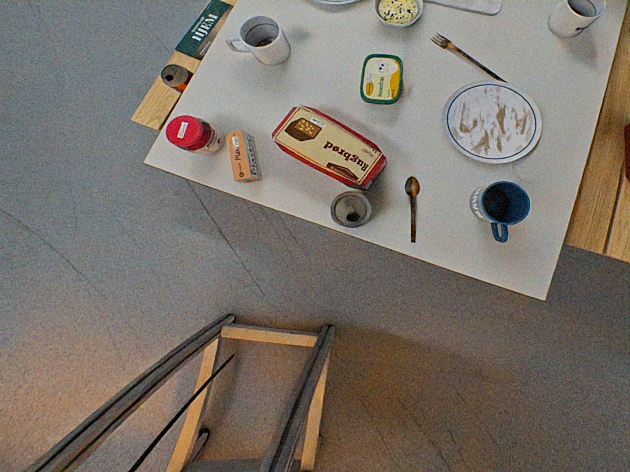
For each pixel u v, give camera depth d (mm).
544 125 766
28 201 1461
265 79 797
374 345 1321
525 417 1265
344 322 1341
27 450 1286
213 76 799
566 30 783
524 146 741
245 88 792
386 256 1399
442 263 699
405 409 1269
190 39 1134
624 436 1265
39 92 1579
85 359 1324
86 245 1415
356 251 1404
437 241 709
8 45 1634
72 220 1440
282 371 1300
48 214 1447
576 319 1336
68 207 1453
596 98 780
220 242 1416
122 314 1352
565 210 722
